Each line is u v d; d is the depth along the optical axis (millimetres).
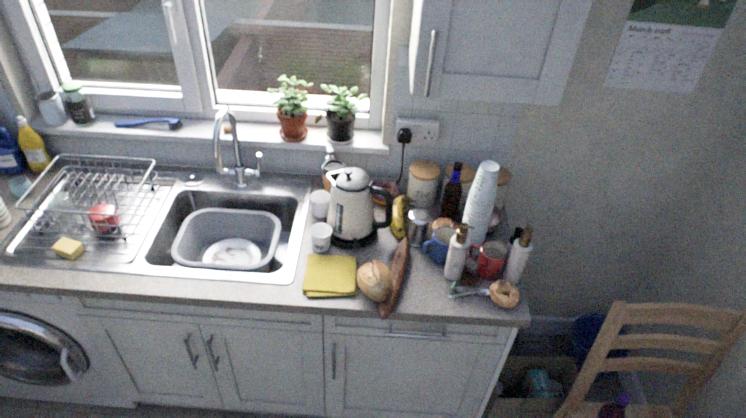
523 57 1229
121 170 1858
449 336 1505
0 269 1482
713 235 1752
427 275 1541
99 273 1489
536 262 2162
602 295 2286
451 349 1613
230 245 1809
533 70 1251
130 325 1618
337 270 1525
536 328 2449
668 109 1644
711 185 1780
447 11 1157
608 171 1824
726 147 1712
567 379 2116
